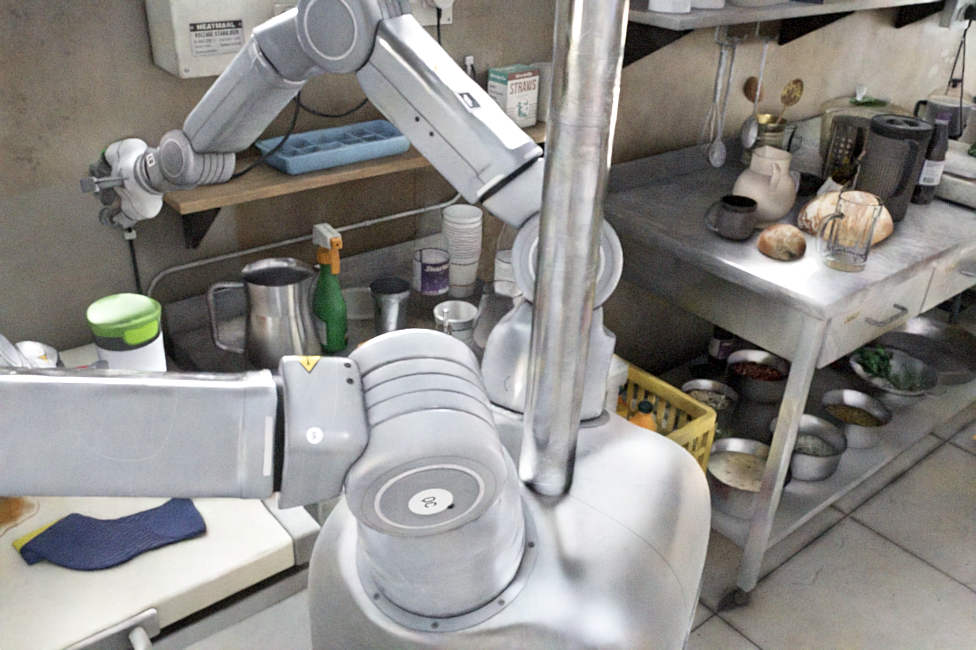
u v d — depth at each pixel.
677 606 0.724
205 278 1.541
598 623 0.673
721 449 2.194
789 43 2.404
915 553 2.255
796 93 2.326
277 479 0.545
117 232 1.404
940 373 2.598
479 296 1.710
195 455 0.528
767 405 2.511
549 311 0.693
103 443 0.518
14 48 1.204
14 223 1.298
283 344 1.312
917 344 2.877
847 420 2.399
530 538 0.717
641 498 0.791
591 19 0.579
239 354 1.366
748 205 1.915
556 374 0.719
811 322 1.689
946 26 2.493
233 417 0.531
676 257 1.949
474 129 0.838
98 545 0.965
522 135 0.876
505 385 0.860
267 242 1.592
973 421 2.827
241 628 1.007
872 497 2.453
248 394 0.533
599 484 0.801
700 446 1.884
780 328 1.779
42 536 0.957
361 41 0.844
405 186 1.744
